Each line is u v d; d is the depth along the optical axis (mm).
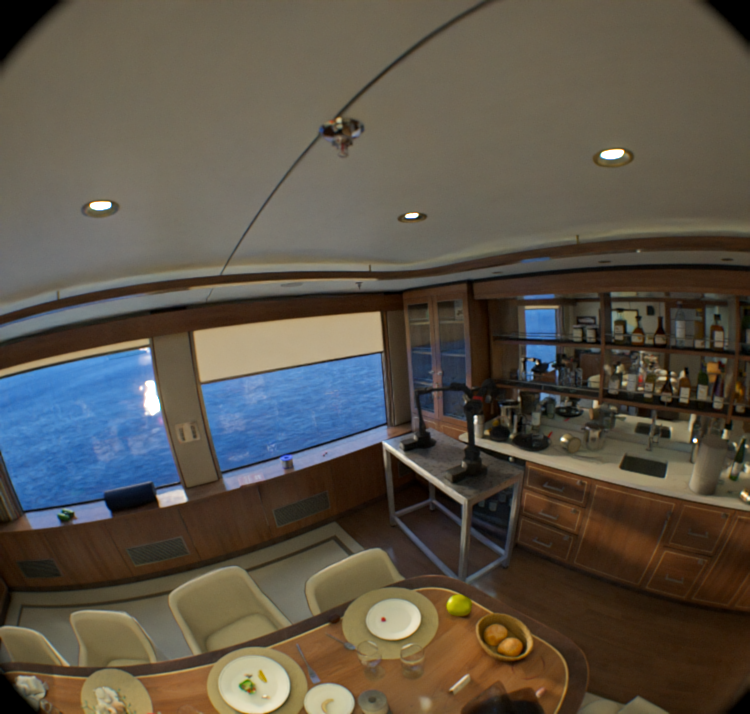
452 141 361
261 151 338
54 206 230
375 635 829
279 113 260
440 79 221
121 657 551
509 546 1802
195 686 480
